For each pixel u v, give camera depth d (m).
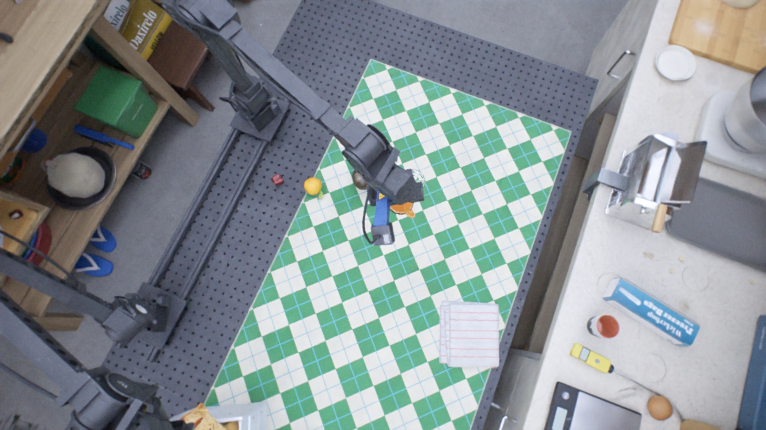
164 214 2.127
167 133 2.232
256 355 1.233
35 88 1.317
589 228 1.180
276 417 1.193
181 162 2.193
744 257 1.156
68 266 1.816
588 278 1.147
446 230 1.318
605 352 1.101
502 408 1.361
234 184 1.359
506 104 1.421
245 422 1.033
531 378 1.209
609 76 1.674
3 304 0.758
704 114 1.227
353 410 1.196
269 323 1.254
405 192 0.882
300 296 1.272
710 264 1.154
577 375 1.088
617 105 1.618
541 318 1.493
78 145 1.949
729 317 1.121
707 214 1.185
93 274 2.044
